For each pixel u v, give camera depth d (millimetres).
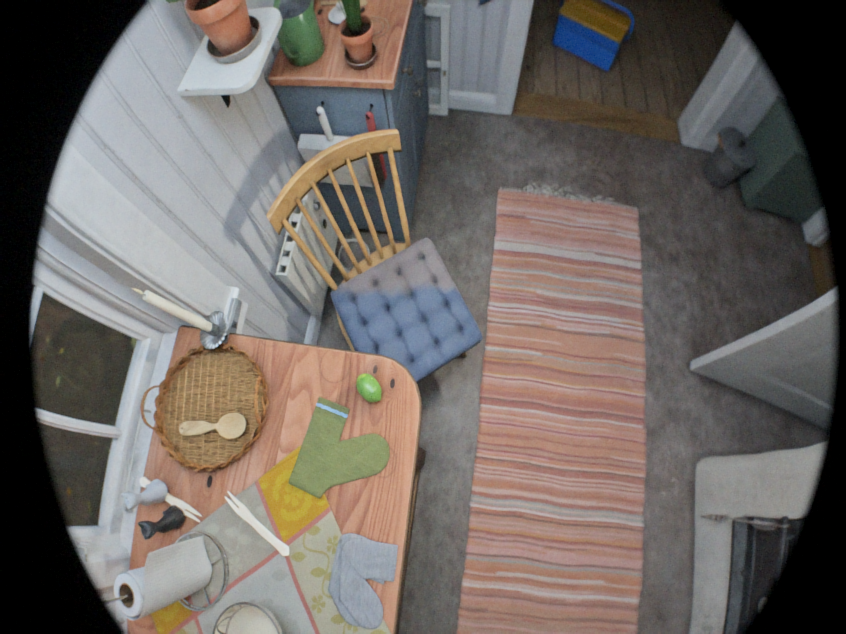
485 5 1484
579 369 1598
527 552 1408
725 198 1831
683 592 1341
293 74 1002
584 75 2071
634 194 1839
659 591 1349
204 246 866
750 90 1508
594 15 1946
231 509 773
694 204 1820
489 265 1746
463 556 1415
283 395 841
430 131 1967
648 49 2143
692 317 1654
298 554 748
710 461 1398
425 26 1500
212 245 896
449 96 1941
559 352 1620
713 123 1742
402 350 1120
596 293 1690
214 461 799
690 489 1451
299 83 1012
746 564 1073
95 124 506
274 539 749
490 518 1446
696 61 2125
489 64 1746
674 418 1534
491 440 1527
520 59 1677
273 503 777
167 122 684
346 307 1154
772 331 1102
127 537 770
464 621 1345
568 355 1615
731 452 1483
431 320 1148
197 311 856
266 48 712
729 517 1136
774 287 1687
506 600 1362
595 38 1963
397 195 1086
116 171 578
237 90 687
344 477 788
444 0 1490
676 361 1601
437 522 1452
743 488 1170
